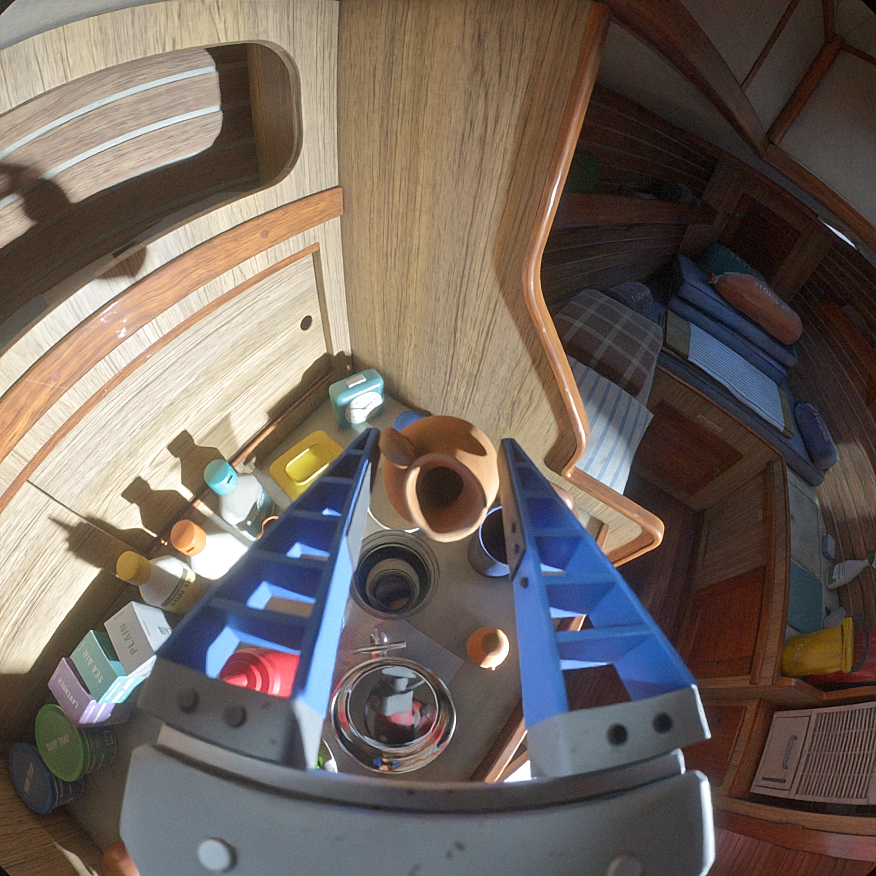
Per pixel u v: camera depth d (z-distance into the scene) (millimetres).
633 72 284
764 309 1035
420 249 360
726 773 537
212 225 244
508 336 384
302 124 247
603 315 867
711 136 557
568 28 127
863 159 236
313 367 537
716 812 438
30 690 179
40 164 148
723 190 1156
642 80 311
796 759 380
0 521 151
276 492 489
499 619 425
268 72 243
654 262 1489
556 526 99
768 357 1172
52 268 249
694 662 921
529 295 326
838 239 600
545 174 232
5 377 130
